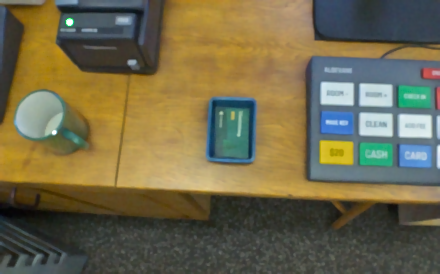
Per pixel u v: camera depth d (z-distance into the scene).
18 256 0.932
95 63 0.640
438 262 1.415
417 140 0.589
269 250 1.458
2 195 0.962
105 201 0.932
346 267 1.427
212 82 0.667
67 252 1.207
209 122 0.616
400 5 0.677
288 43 0.681
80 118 0.624
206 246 1.473
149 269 1.459
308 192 0.607
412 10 0.673
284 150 0.628
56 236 1.510
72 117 0.587
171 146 0.639
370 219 1.471
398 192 0.600
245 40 0.687
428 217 1.151
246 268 1.444
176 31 0.699
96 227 1.513
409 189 0.601
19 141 0.654
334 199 0.619
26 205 0.777
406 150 0.582
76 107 0.667
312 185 0.610
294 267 1.437
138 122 0.653
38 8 0.728
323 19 0.676
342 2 0.684
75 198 0.967
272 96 0.655
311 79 0.611
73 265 1.346
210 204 1.517
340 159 0.586
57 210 1.396
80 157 0.641
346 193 0.604
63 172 0.635
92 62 0.637
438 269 1.408
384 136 0.591
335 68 0.609
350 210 1.227
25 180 0.635
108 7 0.569
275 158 0.625
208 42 0.689
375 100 0.594
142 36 0.575
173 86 0.669
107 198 0.856
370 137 0.594
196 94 0.662
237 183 0.617
